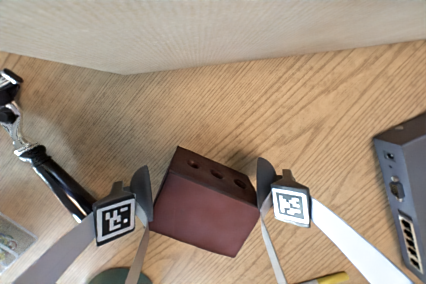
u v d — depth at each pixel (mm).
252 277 216
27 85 147
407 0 55
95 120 158
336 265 222
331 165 187
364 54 161
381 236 216
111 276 187
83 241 83
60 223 180
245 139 173
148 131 164
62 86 149
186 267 205
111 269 194
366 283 234
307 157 182
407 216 188
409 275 236
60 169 153
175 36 63
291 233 205
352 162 188
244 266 211
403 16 73
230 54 114
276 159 180
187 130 166
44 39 50
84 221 84
